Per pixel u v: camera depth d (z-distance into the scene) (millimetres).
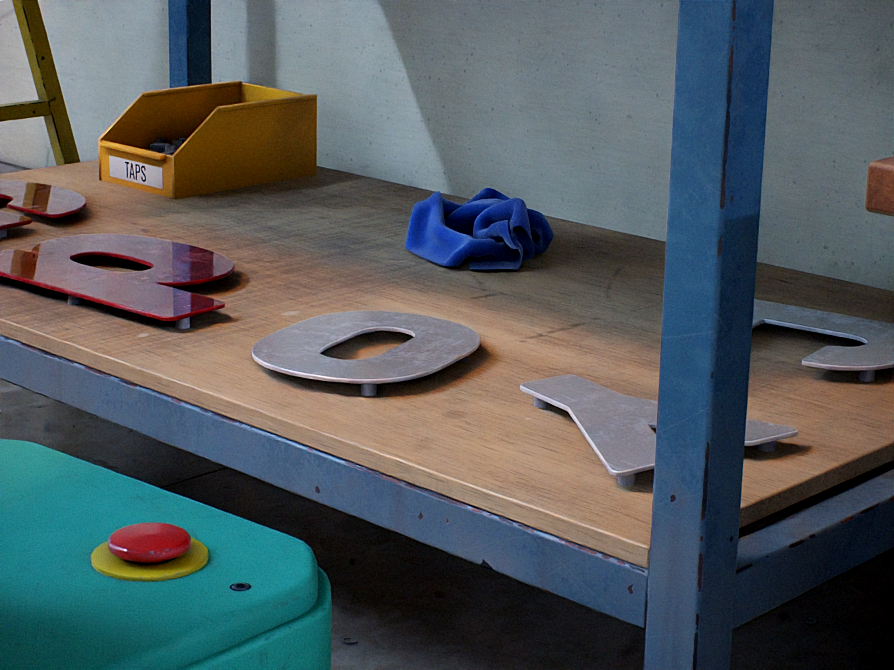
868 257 1495
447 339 1228
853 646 1280
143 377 1194
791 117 1522
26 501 841
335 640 1272
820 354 1214
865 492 1044
